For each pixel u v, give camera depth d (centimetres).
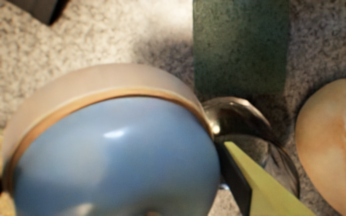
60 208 8.8
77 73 10.6
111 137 9.1
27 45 23.3
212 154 11.4
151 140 9.5
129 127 9.4
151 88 10.9
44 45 23.4
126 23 23.7
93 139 9.0
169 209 10.5
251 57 22.4
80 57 24.0
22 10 22.6
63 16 23.0
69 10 22.9
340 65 26.7
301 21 25.2
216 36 21.6
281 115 27.4
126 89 10.5
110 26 23.6
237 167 11.3
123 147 9.1
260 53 22.4
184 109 11.5
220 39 21.7
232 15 21.4
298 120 24.9
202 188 10.8
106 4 23.1
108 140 9.1
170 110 10.7
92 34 23.6
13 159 10.1
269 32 22.0
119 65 11.2
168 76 12.2
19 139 9.7
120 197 9.1
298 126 24.7
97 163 8.8
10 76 23.7
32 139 10.0
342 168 23.1
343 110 22.8
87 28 23.4
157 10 23.7
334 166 23.2
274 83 23.1
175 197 10.2
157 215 10.2
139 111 9.9
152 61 24.7
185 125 10.6
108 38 23.8
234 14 21.4
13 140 9.8
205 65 22.1
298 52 25.9
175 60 24.9
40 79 24.1
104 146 9.0
